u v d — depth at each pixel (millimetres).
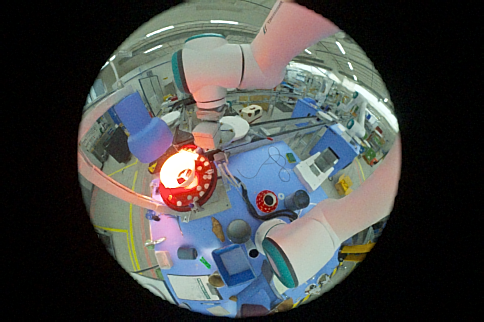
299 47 78
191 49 101
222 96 221
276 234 228
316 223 180
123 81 1668
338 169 1167
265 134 947
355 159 1837
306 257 109
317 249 115
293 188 601
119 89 69
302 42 63
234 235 415
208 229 428
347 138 929
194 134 253
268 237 235
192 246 347
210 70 145
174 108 1418
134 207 938
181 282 156
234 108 3312
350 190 1069
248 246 249
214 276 232
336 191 1257
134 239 561
